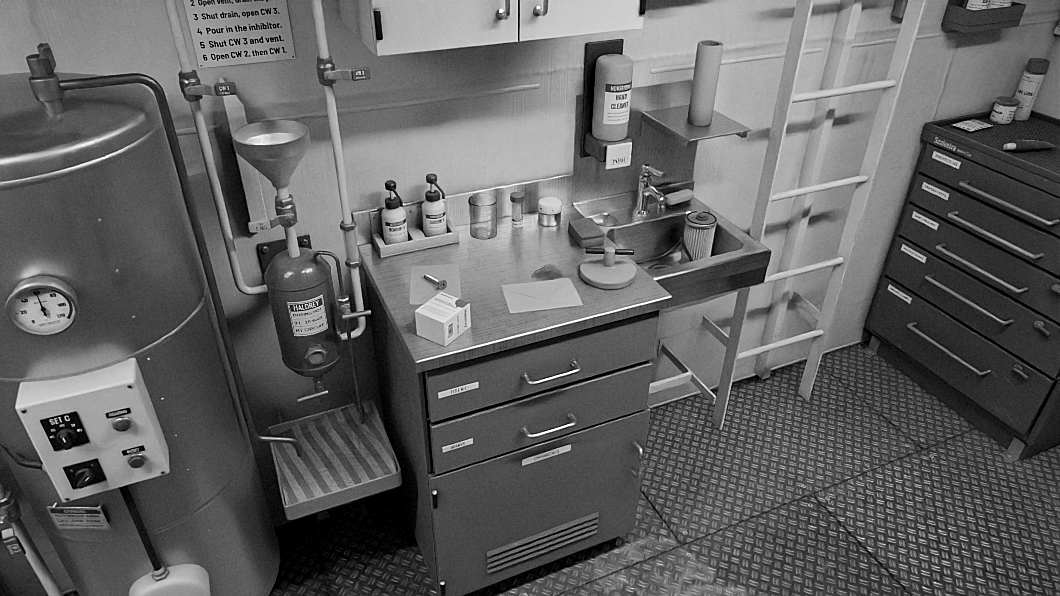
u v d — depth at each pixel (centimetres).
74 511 133.3
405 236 176.6
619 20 144.0
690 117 186.9
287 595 199.7
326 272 149.5
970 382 250.1
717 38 193.8
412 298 160.3
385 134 169.5
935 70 234.4
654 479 236.0
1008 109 245.3
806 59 210.1
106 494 133.2
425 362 142.9
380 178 174.6
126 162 112.2
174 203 125.6
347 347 195.6
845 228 233.3
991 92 251.5
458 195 184.2
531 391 161.4
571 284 165.8
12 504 133.1
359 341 196.2
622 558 210.8
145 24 138.8
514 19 135.0
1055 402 226.1
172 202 124.8
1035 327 224.9
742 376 276.5
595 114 183.0
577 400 169.2
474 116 176.5
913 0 194.4
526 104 180.6
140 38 139.6
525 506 181.5
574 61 180.0
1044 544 216.4
